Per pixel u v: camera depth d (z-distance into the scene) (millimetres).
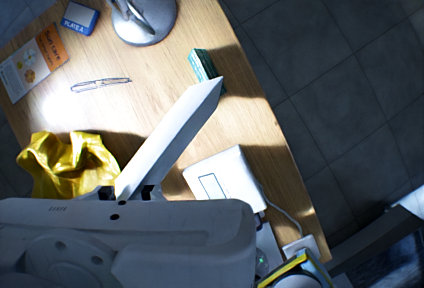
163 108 507
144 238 125
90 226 130
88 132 520
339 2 1121
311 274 365
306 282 343
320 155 1300
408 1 1099
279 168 532
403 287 1230
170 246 101
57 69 489
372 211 1376
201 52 450
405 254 1170
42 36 469
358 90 1220
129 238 124
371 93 1221
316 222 562
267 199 542
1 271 94
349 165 1311
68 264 100
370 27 1143
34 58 479
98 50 481
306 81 1216
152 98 503
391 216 1235
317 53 1184
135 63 488
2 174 1356
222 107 506
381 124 1257
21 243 108
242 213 138
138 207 153
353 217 1384
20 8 1129
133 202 159
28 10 1133
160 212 147
